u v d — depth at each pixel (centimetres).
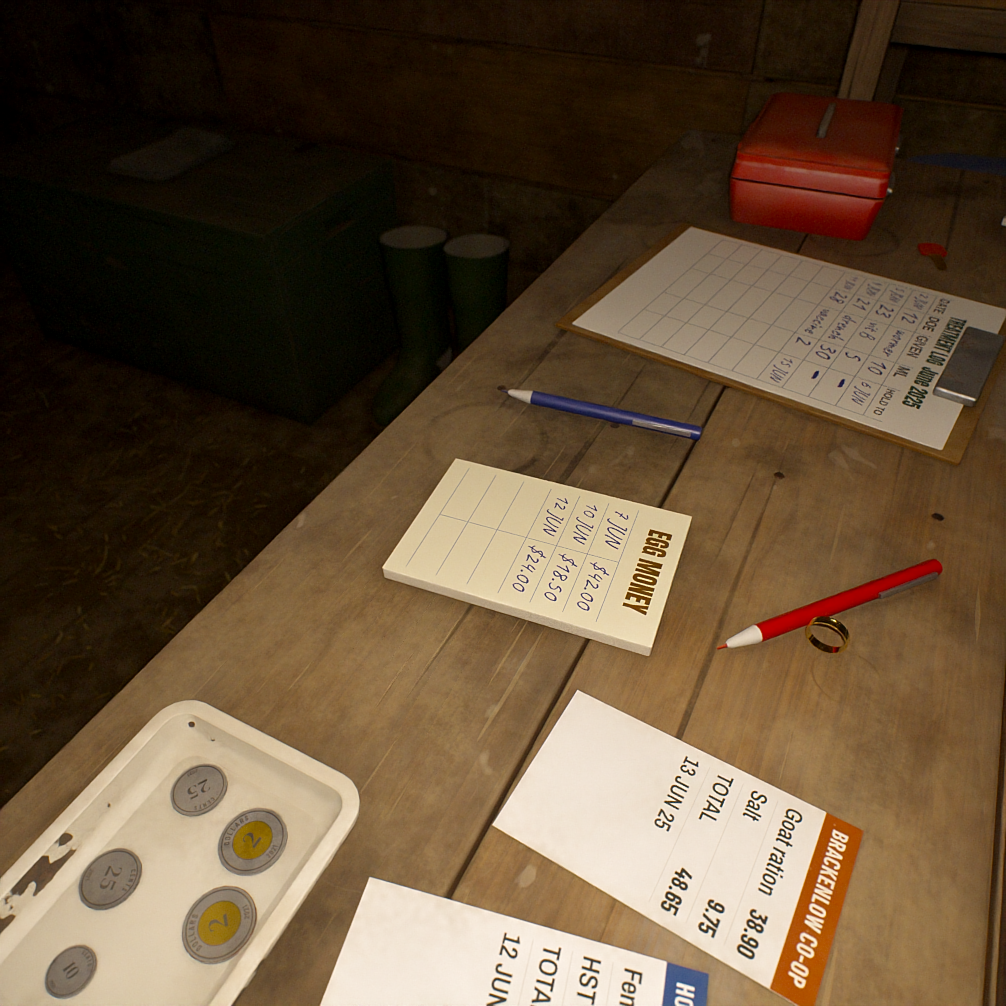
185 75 192.3
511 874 32.5
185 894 31.6
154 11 185.1
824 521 47.4
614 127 152.4
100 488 164.9
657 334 62.2
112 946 30.3
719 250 72.8
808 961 29.9
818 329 62.5
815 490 49.4
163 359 189.9
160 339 185.5
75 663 132.7
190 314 174.6
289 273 157.6
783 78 134.4
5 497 163.2
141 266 172.3
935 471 50.6
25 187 174.3
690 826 33.8
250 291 161.0
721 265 70.6
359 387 190.8
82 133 190.7
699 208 80.7
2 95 226.7
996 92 122.1
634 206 81.2
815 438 53.2
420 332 172.2
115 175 170.7
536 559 44.2
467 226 181.0
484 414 55.5
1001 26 84.2
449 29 155.3
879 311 64.5
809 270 69.8
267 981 29.7
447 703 38.4
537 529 46.0
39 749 121.1
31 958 30.0
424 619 42.2
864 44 87.5
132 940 30.4
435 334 175.6
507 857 33.0
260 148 181.8
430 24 156.5
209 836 33.4
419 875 32.5
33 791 35.3
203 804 34.2
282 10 169.5
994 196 82.2
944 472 50.5
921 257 72.3
